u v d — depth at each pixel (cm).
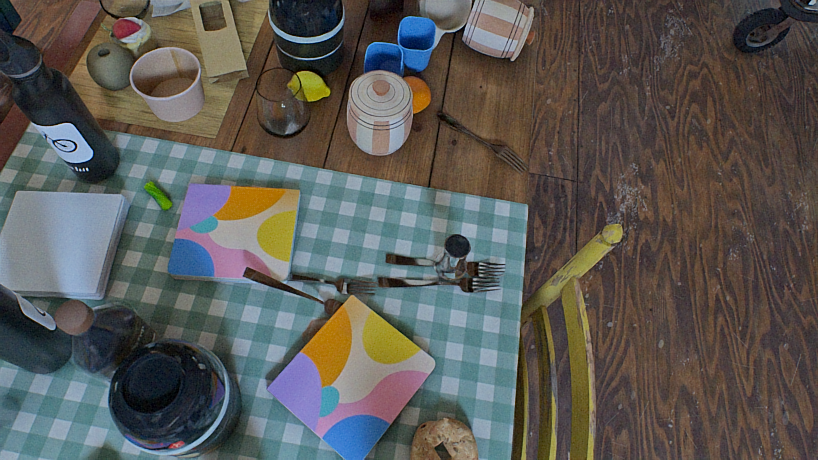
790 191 189.4
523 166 94.2
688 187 187.0
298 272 82.6
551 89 202.9
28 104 70.1
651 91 206.2
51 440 69.6
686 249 175.7
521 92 102.3
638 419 149.9
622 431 148.1
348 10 109.0
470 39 100.6
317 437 72.2
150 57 91.6
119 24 94.1
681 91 207.3
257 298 80.3
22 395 71.8
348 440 70.4
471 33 99.3
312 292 81.3
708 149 195.3
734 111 204.7
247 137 93.3
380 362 75.4
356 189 90.0
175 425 57.6
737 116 203.6
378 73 87.5
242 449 70.8
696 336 162.2
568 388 152.6
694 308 166.4
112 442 70.0
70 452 69.1
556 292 81.1
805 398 155.7
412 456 69.9
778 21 203.9
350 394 73.2
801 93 211.8
